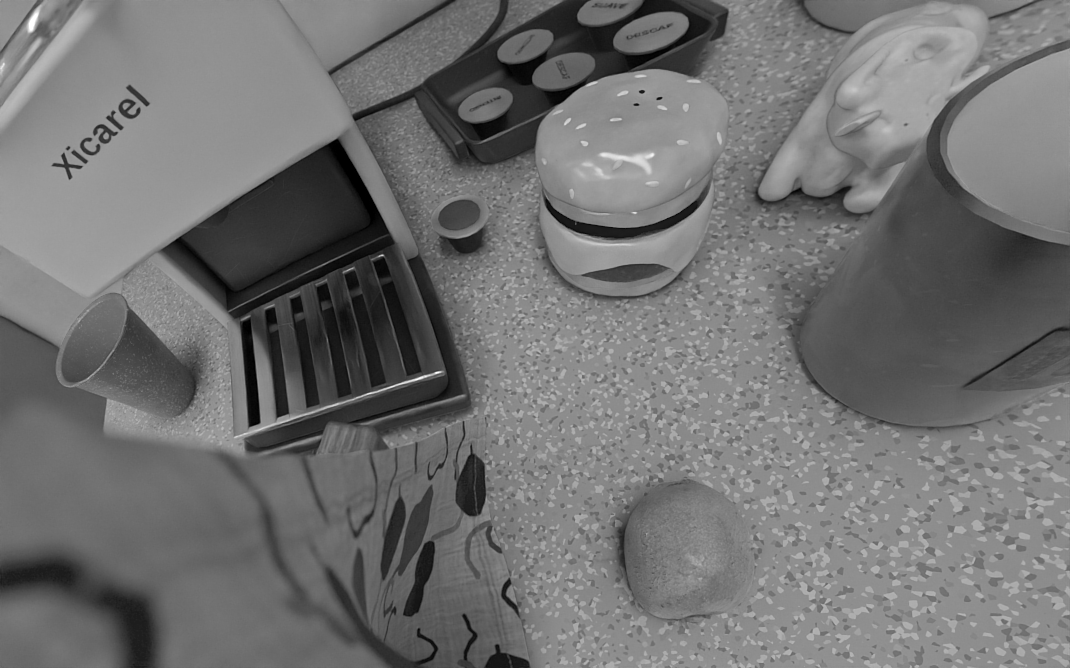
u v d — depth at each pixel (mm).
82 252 187
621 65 110
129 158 138
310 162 186
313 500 64
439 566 183
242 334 290
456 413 203
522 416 172
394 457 115
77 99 117
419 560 177
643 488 121
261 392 266
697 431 102
